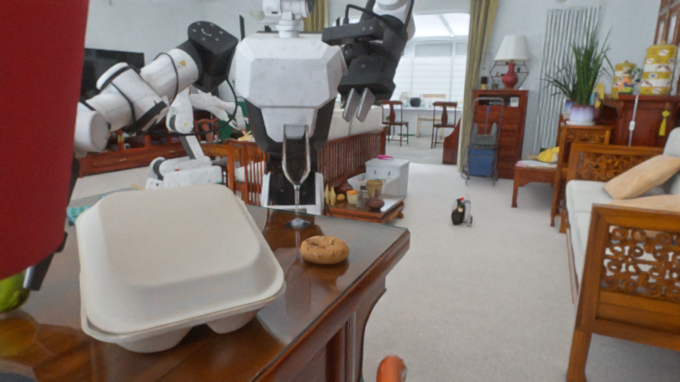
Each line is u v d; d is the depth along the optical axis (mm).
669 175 2547
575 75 4978
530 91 5626
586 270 1611
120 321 444
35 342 526
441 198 4562
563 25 5318
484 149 5138
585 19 5210
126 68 908
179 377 465
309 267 751
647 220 1495
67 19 290
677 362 1860
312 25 6461
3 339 531
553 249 3150
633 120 3416
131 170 5891
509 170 5528
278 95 1095
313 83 1089
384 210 3413
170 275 469
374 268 757
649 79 3286
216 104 4033
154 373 472
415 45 10266
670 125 3309
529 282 2613
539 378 1750
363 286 716
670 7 4134
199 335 544
